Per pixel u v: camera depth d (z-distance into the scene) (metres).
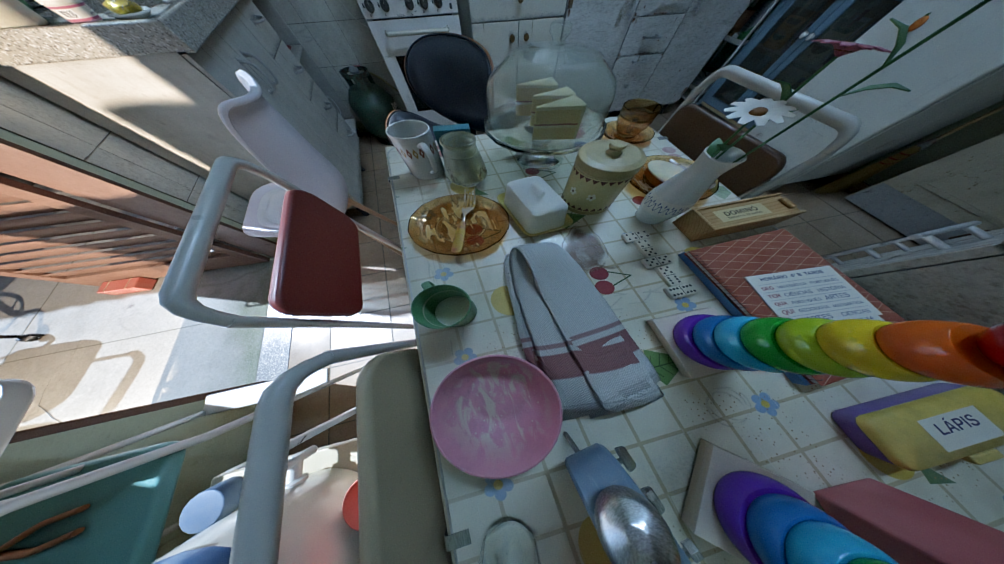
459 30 1.038
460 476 0.206
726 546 0.170
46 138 0.551
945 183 1.076
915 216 1.178
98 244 0.821
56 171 0.572
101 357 0.950
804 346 0.145
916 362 0.108
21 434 0.413
